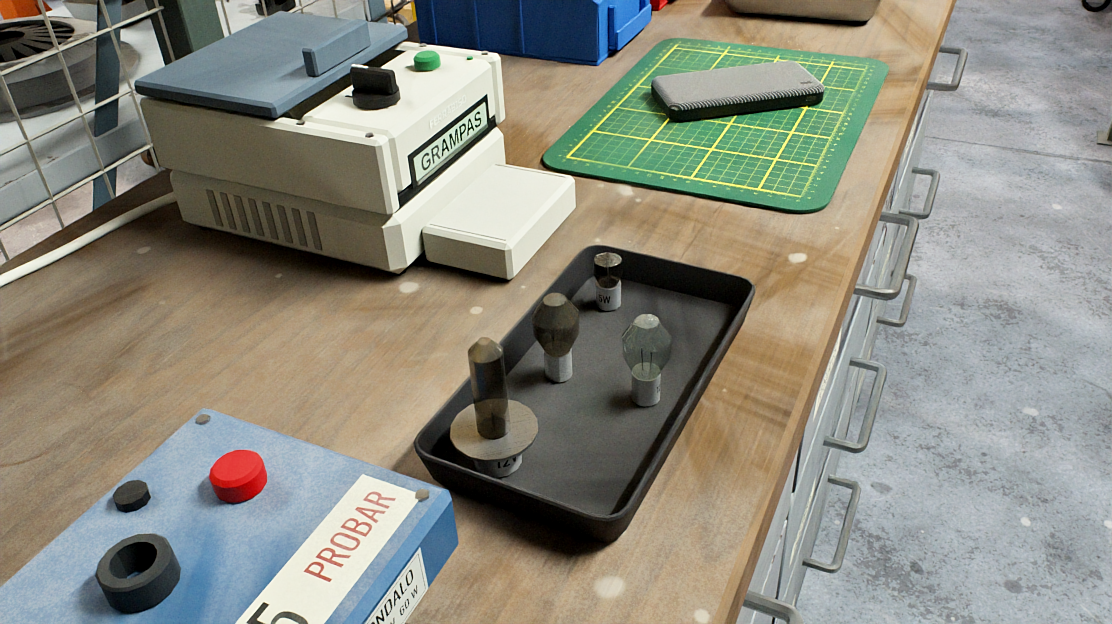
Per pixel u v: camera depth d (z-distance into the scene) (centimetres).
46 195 80.0
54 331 55.4
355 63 60.0
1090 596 140.0
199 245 62.9
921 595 141.6
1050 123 273.4
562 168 68.9
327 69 57.6
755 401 47.2
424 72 60.1
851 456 166.3
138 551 34.8
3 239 247.2
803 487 77.0
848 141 70.2
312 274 59.2
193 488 38.6
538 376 49.1
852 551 149.0
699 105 73.8
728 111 74.5
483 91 61.3
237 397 49.5
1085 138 264.4
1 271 61.4
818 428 77.9
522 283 57.1
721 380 48.7
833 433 97.6
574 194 62.8
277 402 49.0
